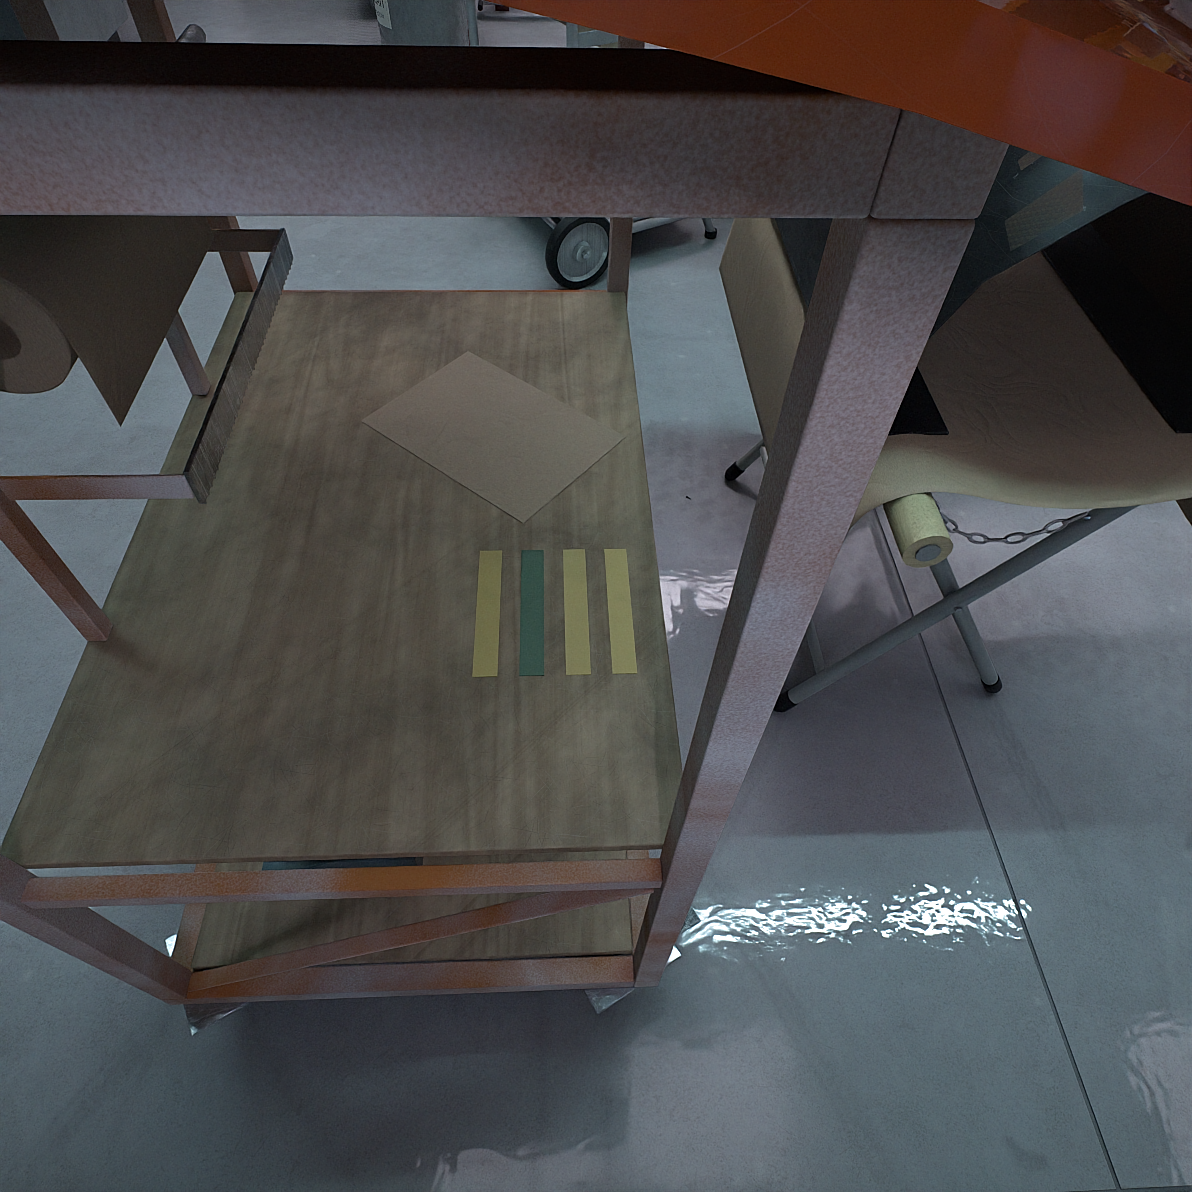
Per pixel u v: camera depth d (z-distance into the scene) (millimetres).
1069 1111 992
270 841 651
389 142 188
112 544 1526
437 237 2263
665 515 1610
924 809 1234
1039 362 993
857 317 231
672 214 205
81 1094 978
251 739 707
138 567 825
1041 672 1397
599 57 194
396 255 2198
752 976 1080
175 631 777
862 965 1092
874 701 1352
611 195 200
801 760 1280
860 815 1225
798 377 271
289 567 830
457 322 1110
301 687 741
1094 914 1142
